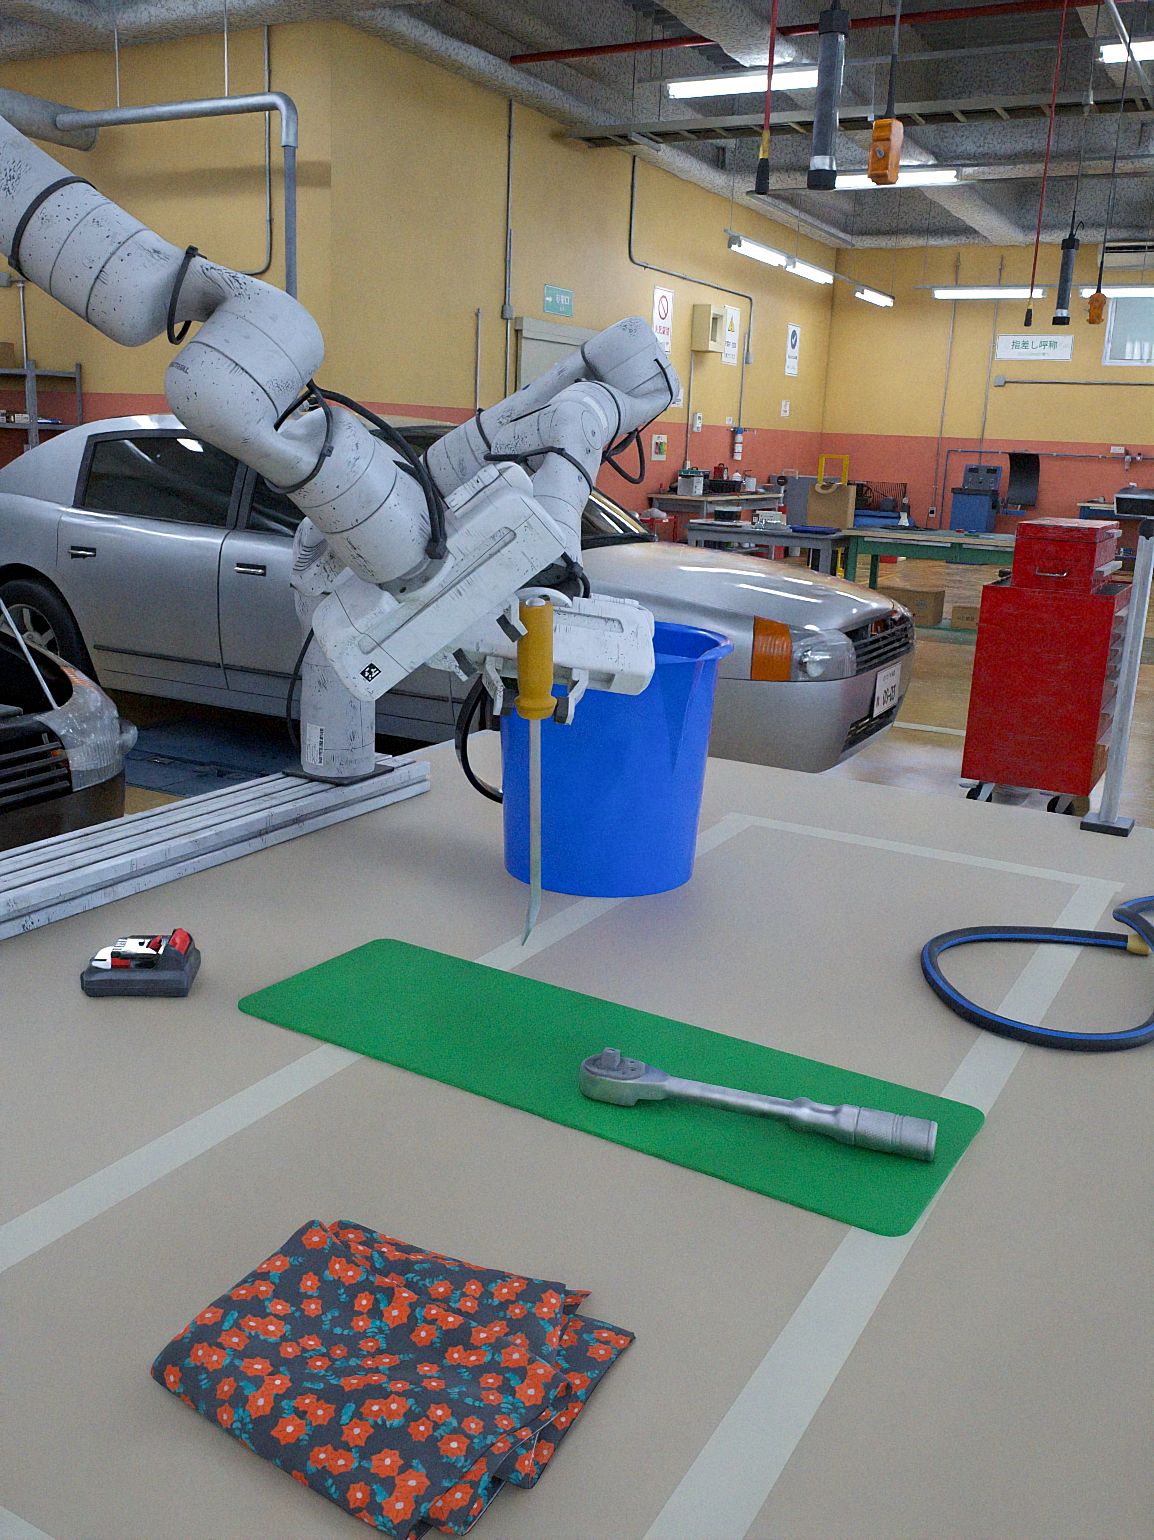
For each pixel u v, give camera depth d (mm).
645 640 1152
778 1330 744
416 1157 907
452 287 9892
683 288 13379
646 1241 822
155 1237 806
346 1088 997
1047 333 16241
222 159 8910
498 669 1115
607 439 1350
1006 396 16605
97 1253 788
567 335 11330
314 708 1683
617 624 1158
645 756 1393
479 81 9694
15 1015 1095
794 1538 602
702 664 1400
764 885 1494
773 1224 846
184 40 8868
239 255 8998
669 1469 640
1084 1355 733
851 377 17460
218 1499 611
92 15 8622
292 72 8521
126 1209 833
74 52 9328
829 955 1296
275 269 8881
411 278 9439
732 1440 660
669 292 13098
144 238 816
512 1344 688
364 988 1168
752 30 8211
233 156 8863
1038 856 1643
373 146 8858
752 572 5110
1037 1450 662
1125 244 15024
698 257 13580
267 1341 686
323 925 1321
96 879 1336
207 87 8854
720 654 1396
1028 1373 717
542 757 1409
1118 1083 1055
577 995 1171
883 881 1524
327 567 970
